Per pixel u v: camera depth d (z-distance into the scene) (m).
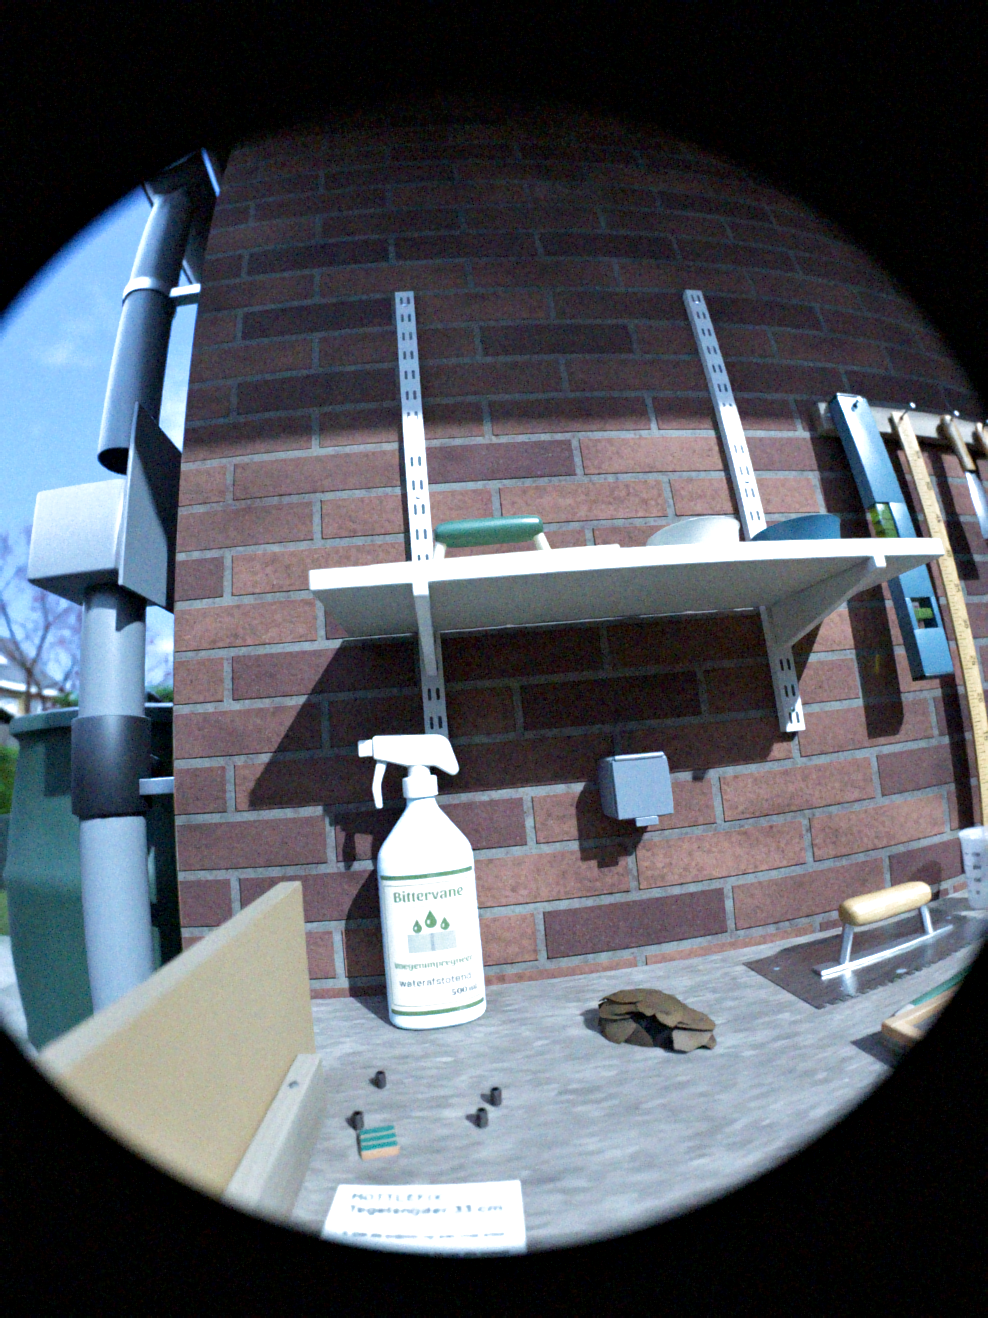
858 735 0.585
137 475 0.614
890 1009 0.348
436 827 0.479
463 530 0.492
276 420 0.631
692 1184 0.222
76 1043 0.144
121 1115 0.145
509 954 0.535
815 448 0.649
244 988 0.270
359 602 0.449
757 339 0.677
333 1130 0.305
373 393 0.640
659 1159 0.251
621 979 0.505
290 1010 0.336
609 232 0.703
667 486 0.630
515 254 0.688
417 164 0.720
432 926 0.453
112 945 0.542
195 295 0.726
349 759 0.564
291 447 0.625
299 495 0.614
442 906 0.457
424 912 0.454
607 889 0.549
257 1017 0.280
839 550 0.429
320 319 0.659
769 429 0.651
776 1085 0.297
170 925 0.786
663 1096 0.312
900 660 0.603
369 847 0.549
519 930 0.539
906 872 0.558
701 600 0.544
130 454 0.602
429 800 0.491
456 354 0.654
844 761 0.579
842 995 0.392
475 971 0.457
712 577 0.464
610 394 0.651
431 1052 0.402
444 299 0.670
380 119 0.746
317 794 0.557
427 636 0.473
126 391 0.659
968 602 0.621
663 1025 0.375
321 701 0.574
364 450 0.626
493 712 0.577
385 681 0.579
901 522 0.579
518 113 0.759
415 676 0.581
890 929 0.500
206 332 0.652
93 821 0.562
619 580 0.452
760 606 0.604
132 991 0.193
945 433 0.637
